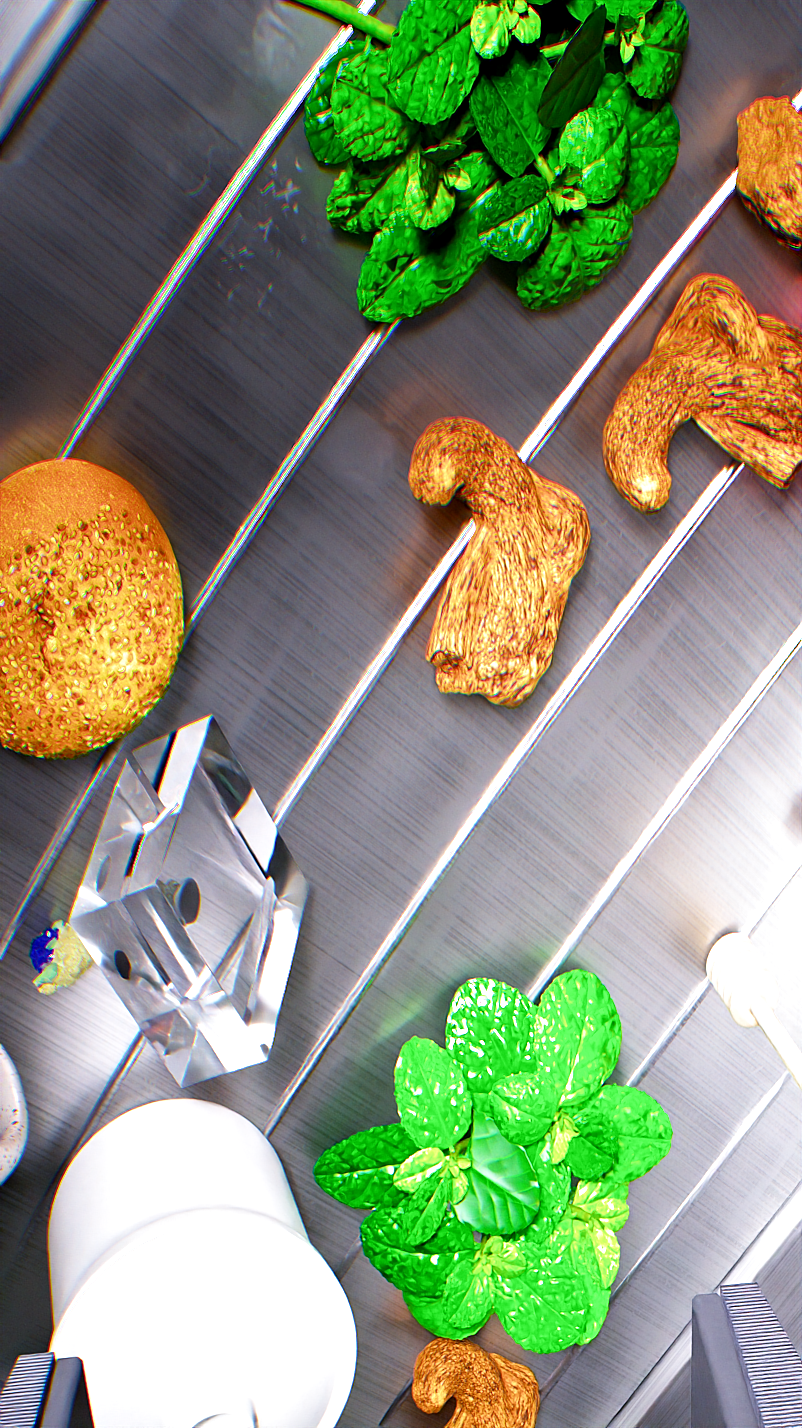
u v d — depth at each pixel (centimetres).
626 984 60.8
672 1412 73.7
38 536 39.4
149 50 35.2
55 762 46.3
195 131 37.2
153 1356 49.4
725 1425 10.0
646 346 46.5
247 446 43.3
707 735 55.9
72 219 37.1
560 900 57.5
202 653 46.5
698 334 45.8
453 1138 58.1
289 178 39.1
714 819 58.2
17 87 33.4
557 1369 71.0
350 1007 56.0
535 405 46.3
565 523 47.1
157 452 42.2
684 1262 70.7
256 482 44.1
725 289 44.9
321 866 52.6
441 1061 57.4
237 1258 49.7
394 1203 60.1
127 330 39.7
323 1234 61.5
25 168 35.7
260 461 43.8
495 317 44.1
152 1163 51.4
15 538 39.2
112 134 36.2
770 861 60.3
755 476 50.7
